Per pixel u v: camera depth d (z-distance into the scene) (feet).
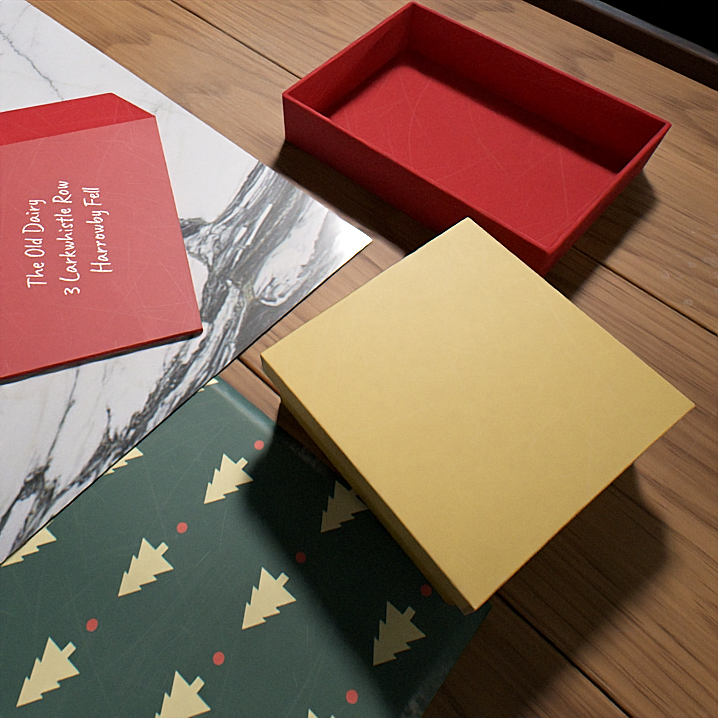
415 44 1.905
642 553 1.237
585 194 1.643
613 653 1.161
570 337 1.199
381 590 1.207
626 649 1.164
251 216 1.621
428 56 1.905
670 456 1.324
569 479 1.073
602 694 1.135
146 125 1.764
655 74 1.884
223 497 1.288
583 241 1.583
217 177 1.687
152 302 1.480
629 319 1.476
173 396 1.385
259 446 1.336
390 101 1.819
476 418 1.123
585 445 1.101
